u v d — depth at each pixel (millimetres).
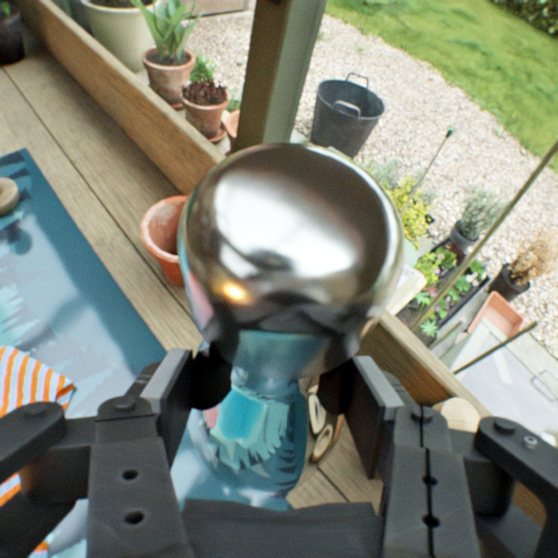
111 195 481
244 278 56
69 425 79
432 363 315
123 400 81
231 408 101
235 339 64
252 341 62
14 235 417
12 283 383
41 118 544
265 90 363
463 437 84
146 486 51
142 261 435
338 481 340
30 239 419
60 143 520
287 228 57
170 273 396
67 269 407
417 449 63
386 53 3201
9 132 515
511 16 5692
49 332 363
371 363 118
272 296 55
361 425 105
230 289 57
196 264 60
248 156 67
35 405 74
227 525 52
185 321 403
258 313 57
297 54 343
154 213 382
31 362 329
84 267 413
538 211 2269
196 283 61
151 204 486
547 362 1586
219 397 103
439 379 309
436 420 82
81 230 442
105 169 506
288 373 71
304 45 340
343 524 53
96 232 444
